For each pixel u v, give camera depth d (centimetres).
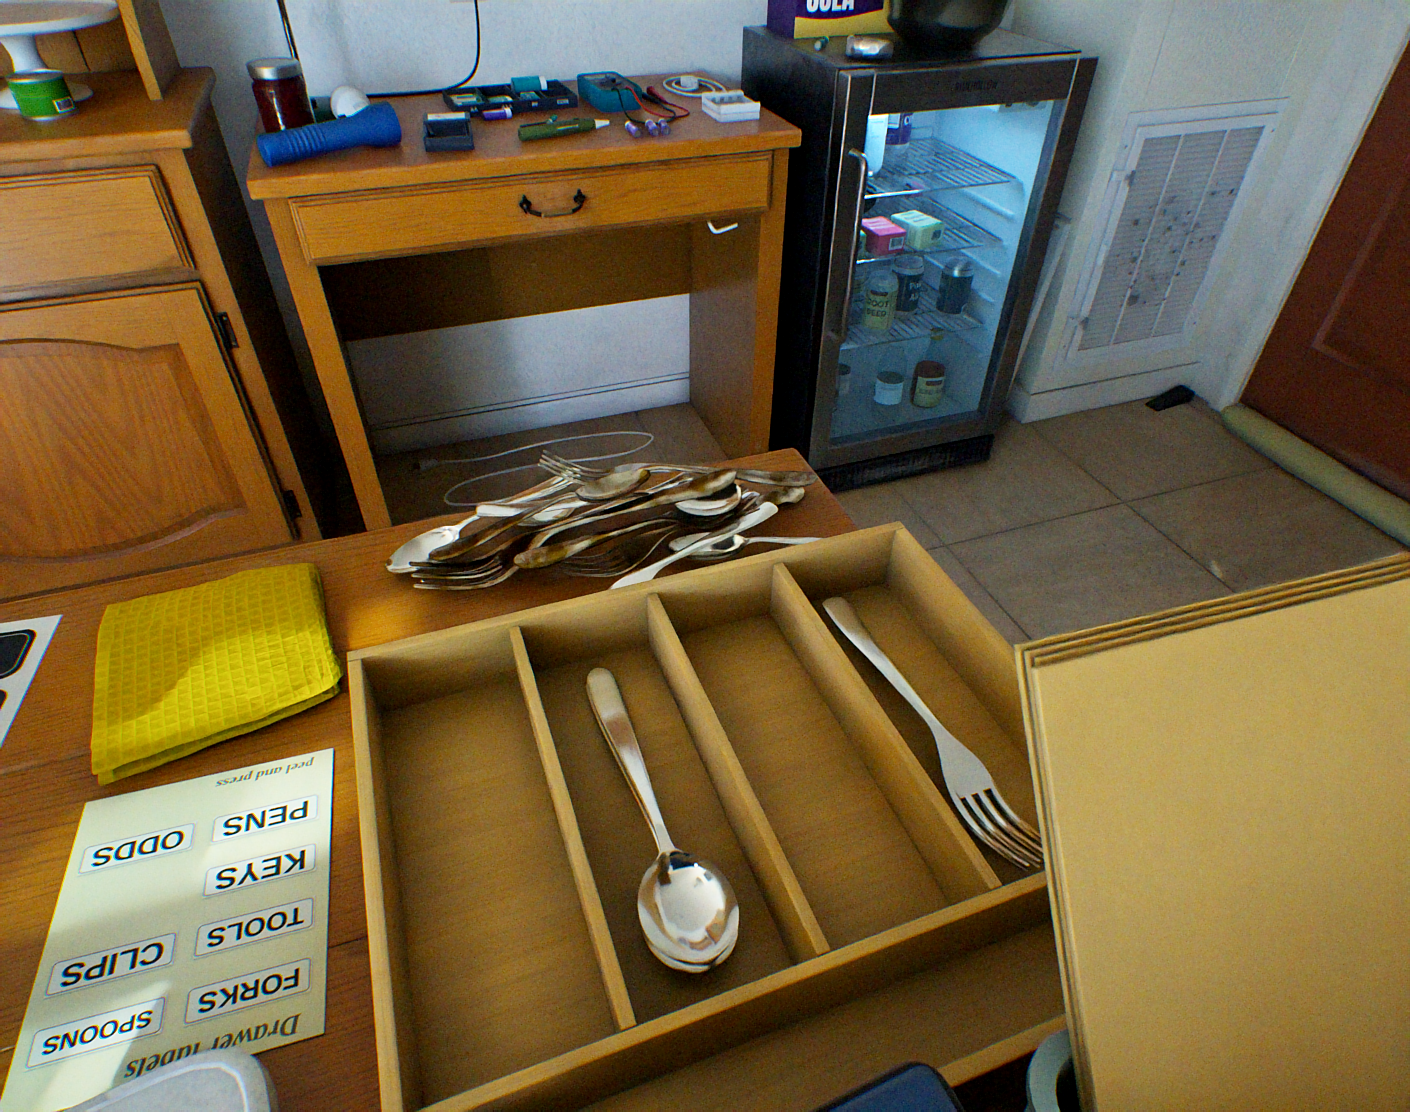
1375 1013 23.9
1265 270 201.8
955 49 148.2
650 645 50.9
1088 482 196.0
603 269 190.8
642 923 36.1
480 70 161.3
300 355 182.3
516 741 45.7
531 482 194.4
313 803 43.2
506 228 132.9
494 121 141.8
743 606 52.2
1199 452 205.9
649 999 35.7
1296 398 201.6
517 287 186.7
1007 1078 31.4
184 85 134.2
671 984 36.1
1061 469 200.0
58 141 110.8
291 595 53.2
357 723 41.0
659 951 36.2
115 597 54.9
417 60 156.9
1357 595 23.1
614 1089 32.6
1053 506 188.9
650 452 204.2
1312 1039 23.4
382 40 153.2
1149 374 219.5
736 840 41.3
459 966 36.6
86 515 142.8
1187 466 201.3
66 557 146.4
